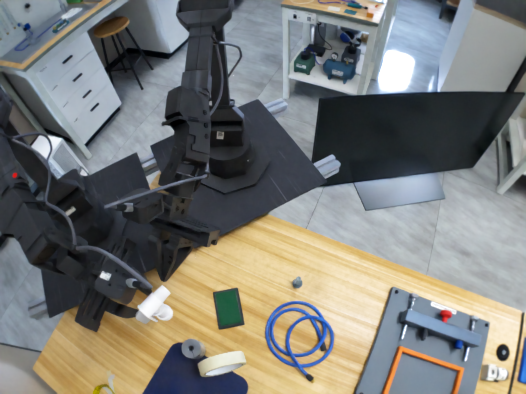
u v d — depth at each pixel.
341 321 0.648
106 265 0.361
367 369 0.572
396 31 2.840
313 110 2.250
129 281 0.341
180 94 0.442
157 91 2.535
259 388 0.587
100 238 0.730
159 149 0.897
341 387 0.572
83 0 1.826
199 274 0.735
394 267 0.700
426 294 0.655
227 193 0.793
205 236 0.443
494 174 1.829
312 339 0.634
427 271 1.545
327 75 2.100
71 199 0.656
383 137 1.504
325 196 1.855
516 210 1.666
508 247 1.545
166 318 0.508
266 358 0.620
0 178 0.368
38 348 1.461
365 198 1.814
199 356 0.603
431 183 1.828
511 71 1.631
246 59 2.670
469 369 0.534
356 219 1.756
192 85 0.474
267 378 0.597
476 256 1.549
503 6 1.375
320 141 1.497
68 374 0.613
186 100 0.448
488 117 1.401
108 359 0.634
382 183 1.859
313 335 0.638
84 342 0.656
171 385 0.597
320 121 1.375
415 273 0.686
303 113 2.240
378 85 2.367
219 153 0.762
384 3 1.616
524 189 1.740
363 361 0.595
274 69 2.556
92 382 0.604
